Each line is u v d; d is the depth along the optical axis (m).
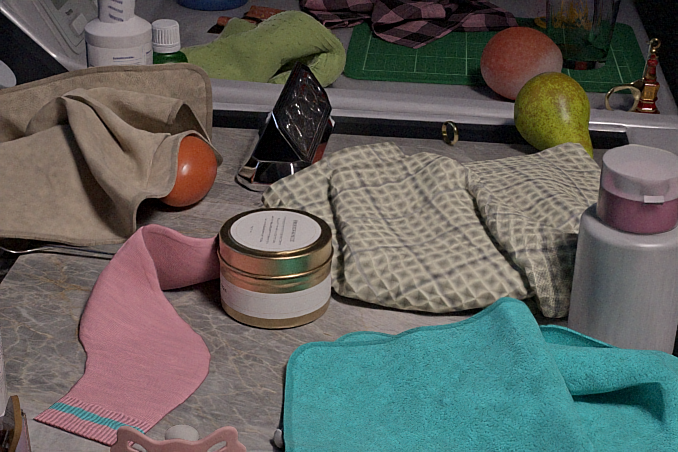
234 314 0.730
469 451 0.615
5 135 0.904
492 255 0.749
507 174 0.859
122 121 0.843
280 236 0.724
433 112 1.044
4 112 0.891
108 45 0.878
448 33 1.341
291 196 0.819
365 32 1.337
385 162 0.835
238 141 0.973
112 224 0.829
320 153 0.930
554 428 0.600
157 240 0.735
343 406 0.651
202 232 0.833
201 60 1.156
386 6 1.350
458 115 1.043
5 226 0.794
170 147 0.846
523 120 0.947
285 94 0.915
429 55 1.275
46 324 0.724
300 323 0.726
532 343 0.638
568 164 0.886
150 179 0.844
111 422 0.636
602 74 1.236
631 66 1.259
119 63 0.884
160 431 0.635
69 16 1.176
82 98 0.853
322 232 0.731
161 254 0.740
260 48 1.135
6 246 0.801
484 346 0.658
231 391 0.668
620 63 1.267
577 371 0.640
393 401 0.653
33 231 0.798
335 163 0.832
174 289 0.764
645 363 0.636
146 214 0.855
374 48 1.291
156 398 0.656
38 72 1.031
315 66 1.147
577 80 1.219
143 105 0.881
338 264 0.766
